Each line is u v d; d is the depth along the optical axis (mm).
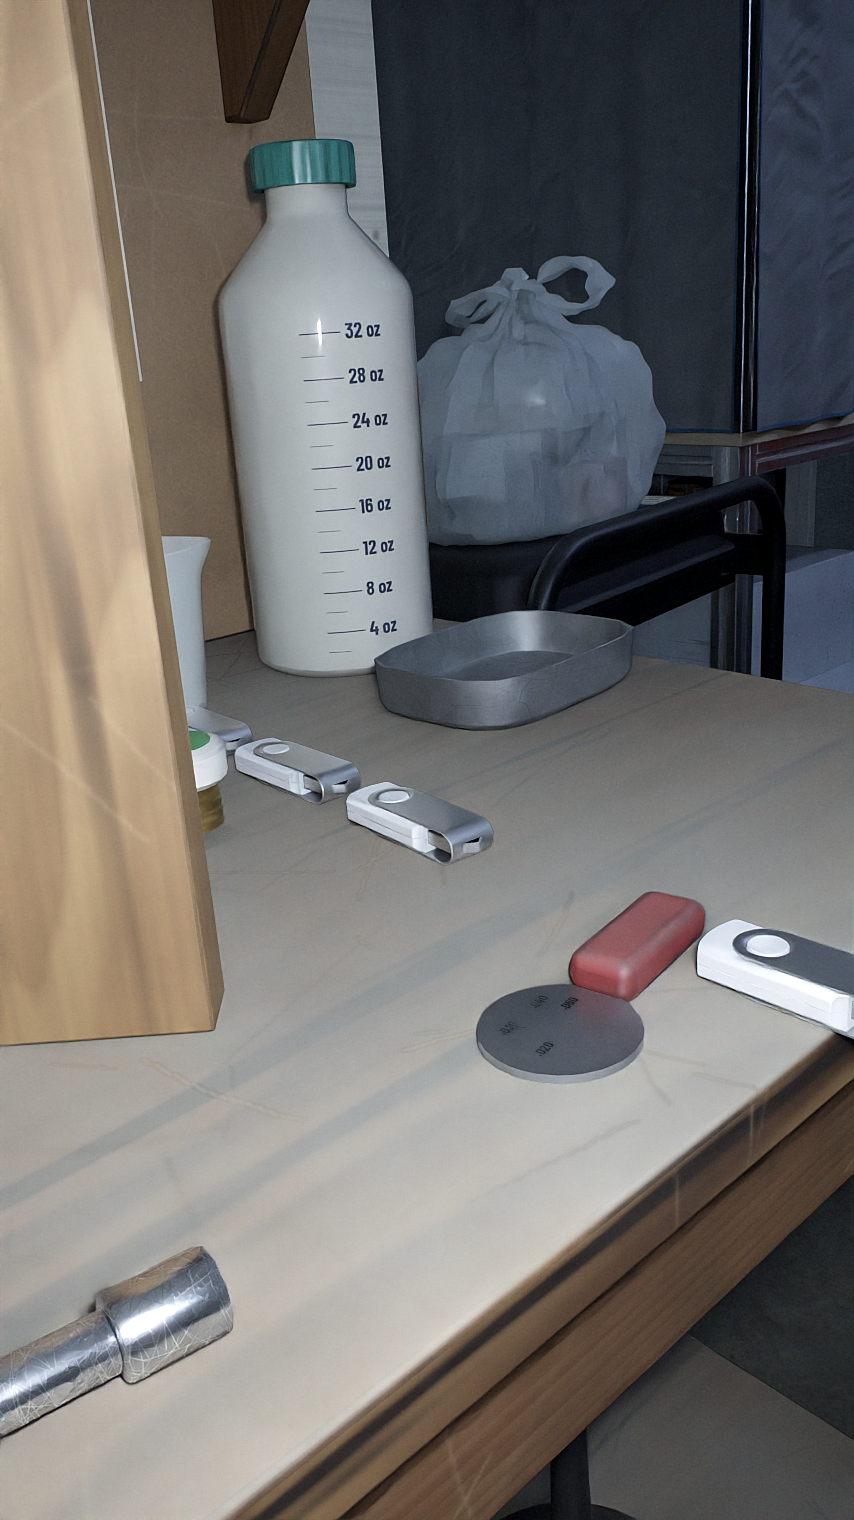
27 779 269
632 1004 291
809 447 1906
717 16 1591
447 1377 202
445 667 561
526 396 1130
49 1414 191
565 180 1826
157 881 278
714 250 1687
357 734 495
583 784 427
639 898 320
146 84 569
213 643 655
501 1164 240
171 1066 280
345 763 431
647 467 1281
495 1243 220
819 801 399
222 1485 177
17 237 232
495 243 1948
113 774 269
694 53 1628
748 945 292
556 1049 272
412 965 316
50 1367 185
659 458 1884
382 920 340
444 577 1134
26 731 265
